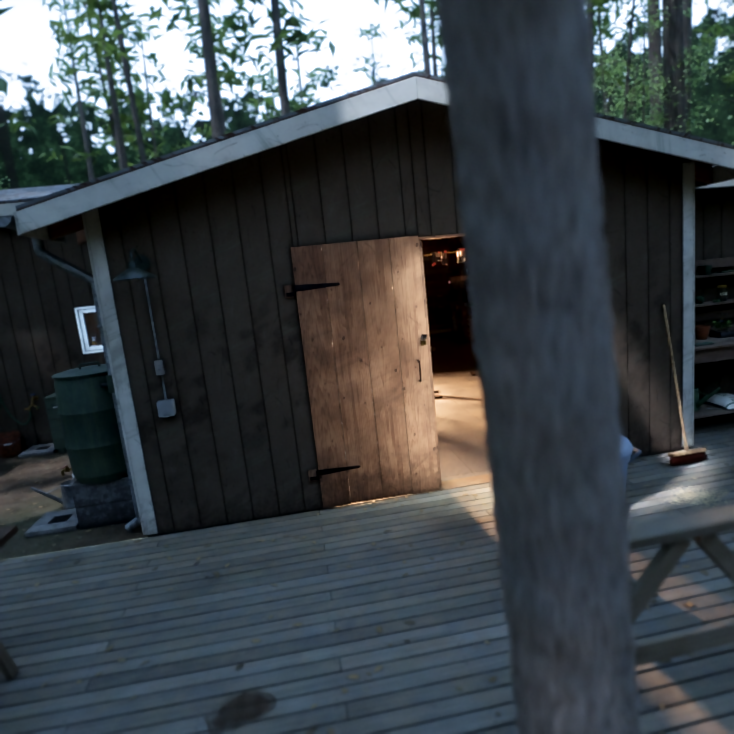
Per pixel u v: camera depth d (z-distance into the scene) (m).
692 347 4.478
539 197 1.096
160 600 3.151
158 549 3.795
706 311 5.249
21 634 2.944
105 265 3.644
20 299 6.599
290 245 3.838
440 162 3.913
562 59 1.051
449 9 1.112
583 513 1.232
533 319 1.152
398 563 3.299
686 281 4.369
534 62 1.044
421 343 4.068
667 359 4.478
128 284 3.705
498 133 1.096
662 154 4.178
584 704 1.327
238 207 3.739
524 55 1.045
